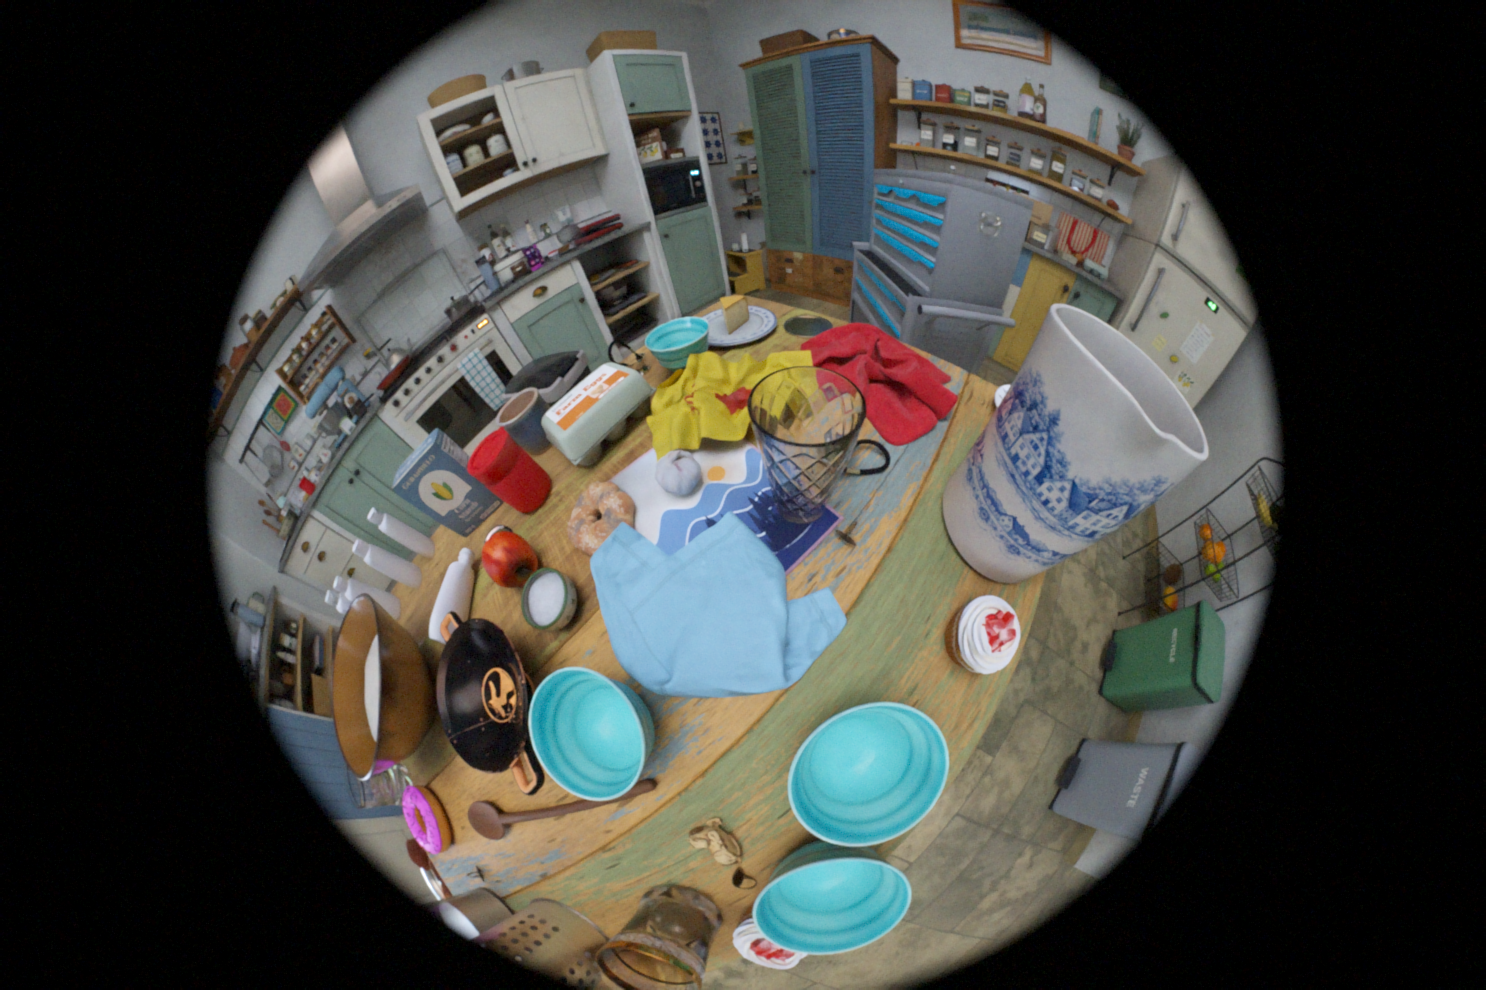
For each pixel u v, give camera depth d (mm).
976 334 661
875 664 203
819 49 510
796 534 279
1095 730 341
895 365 375
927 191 448
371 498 823
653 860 108
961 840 315
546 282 1205
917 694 180
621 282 1789
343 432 635
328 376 474
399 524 264
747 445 351
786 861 91
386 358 797
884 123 863
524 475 306
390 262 619
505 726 160
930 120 718
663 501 320
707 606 234
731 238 2490
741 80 1063
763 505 302
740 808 144
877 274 811
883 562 254
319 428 488
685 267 1831
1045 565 160
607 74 532
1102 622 577
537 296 1213
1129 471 71
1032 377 128
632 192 1263
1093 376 78
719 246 1905
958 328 661
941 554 246
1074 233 624
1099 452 86
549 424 331
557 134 750
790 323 513
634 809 143
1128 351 93
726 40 707
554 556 299
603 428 349
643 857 110
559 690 170
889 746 150
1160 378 70
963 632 173
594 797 110
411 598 274
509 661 193
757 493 311
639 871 99
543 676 219
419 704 141
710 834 119
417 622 250
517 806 125
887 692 187
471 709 161
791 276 2162
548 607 236
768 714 193
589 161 1079
